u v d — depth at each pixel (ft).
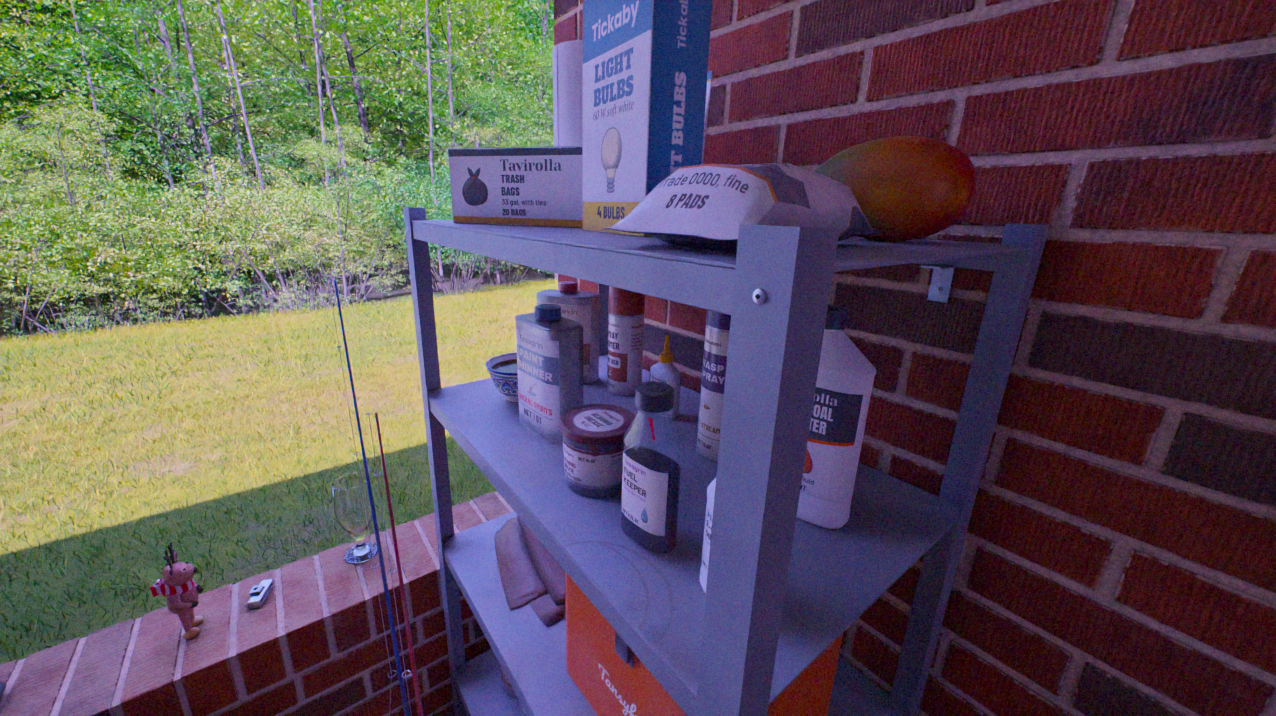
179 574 2.631
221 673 2.615
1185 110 1.245
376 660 3.162
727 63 2.355
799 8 2.033
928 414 1.855
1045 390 1.557
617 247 1.069
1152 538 1.413
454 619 3.297
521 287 48.030
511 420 2.425
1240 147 1.192
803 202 1.029
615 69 1.485
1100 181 1.388
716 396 1.991
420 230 2.323
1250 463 1.248
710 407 2.020
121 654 2.623
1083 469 1.513
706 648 1.003
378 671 3.192
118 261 32.446
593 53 1.581
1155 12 1.261
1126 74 1.317
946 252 1.149
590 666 1.998
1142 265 1.346
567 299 2.808
